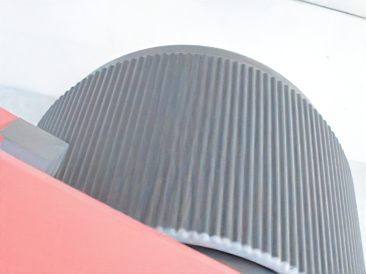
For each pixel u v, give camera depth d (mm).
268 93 171
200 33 252
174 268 73
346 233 151
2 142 114
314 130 172
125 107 159
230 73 172
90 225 73
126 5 247
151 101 159
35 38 240
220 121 154
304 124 171
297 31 260
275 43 258
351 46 264
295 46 260
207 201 130
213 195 133
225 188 135
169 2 250
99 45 245
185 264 75
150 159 140
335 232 146
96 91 172
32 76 240
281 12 259
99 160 144
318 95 262
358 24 265
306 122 172
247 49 256
